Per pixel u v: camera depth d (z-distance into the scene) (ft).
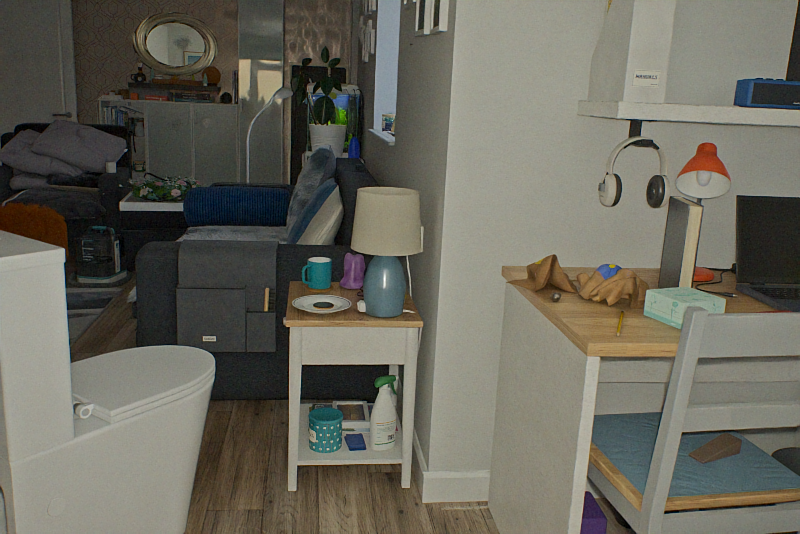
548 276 5.644
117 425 5.590
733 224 6.856
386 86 13.671
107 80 21.424
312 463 7.159
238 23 20.561
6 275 4.683
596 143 6.505
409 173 8.749
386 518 6.803
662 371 6.839
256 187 13.522
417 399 7.831
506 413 6.480
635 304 5.464
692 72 6.459
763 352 4.151
